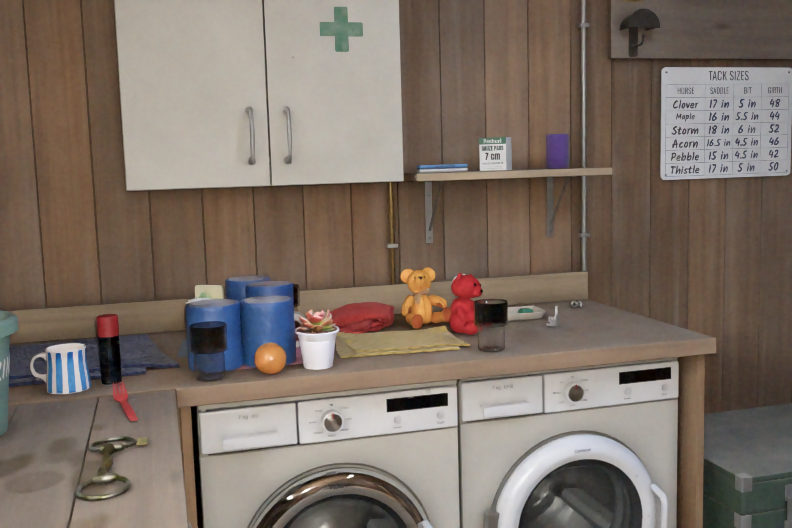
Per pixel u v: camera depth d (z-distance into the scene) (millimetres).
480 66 2587
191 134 2156
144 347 2131
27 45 2242
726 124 2831
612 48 2673
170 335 2345
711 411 2944
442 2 2535
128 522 1112
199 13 2131
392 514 1982
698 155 2815
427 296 2397
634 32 2684
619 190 2759
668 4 2710
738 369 2956
